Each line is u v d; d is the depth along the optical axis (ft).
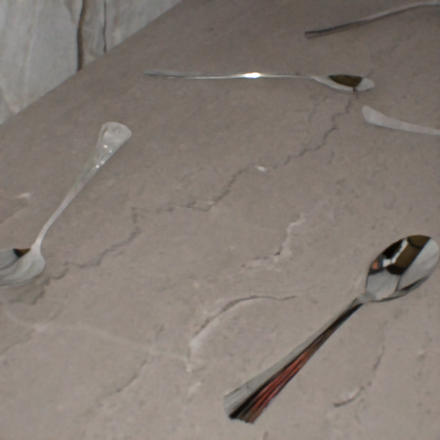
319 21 1.970
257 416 1.142
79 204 1.434
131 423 1.124
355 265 1.381
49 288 1.288
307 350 1.214
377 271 1.352
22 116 1.603
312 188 1.517
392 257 1.372
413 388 1.206
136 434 1.112
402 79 1.813
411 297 1.338
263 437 1.125
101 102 1.658
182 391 1.169
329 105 1.717
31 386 1.154
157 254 1.361
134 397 1.155
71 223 1.398
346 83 1.768
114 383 1.169
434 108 1.741
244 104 1.694
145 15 1.872
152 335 1.237
